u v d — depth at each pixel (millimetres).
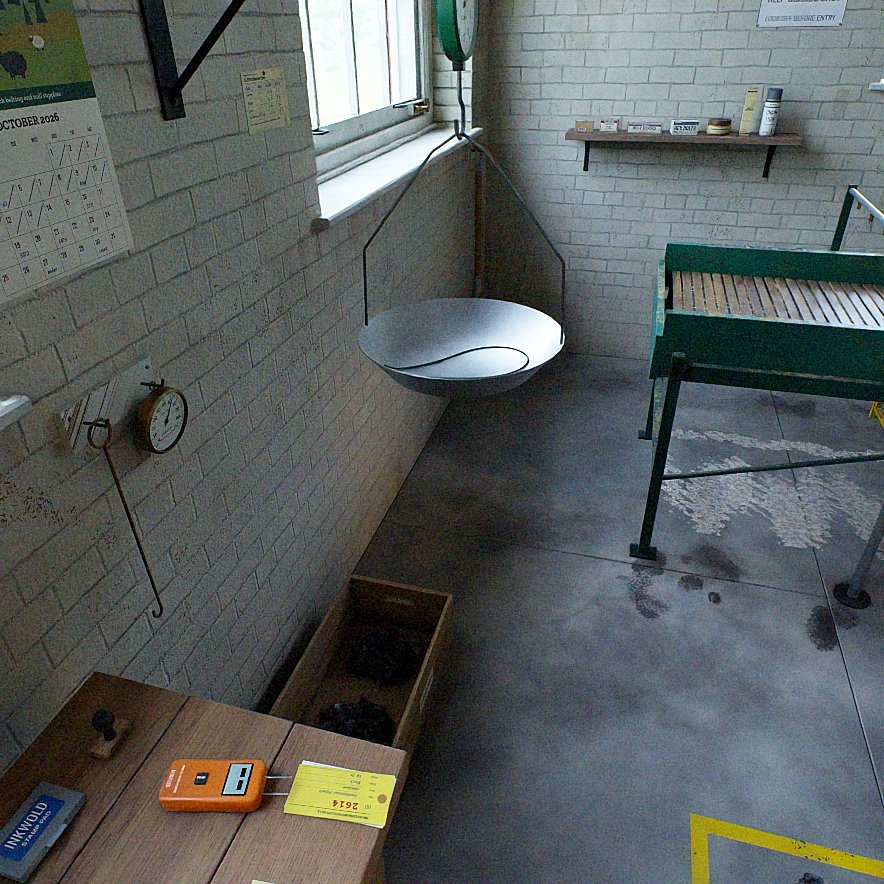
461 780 1844
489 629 2300
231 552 1685
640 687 2091
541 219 3842
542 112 3561
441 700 2062
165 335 1335
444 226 3134
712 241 3653
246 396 1657
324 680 2117
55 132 1026
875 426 3395
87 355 1148
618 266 3857
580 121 3413
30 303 1025
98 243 1137
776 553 2603
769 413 3522
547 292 4050
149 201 1243
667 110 3399
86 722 1036
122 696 1075
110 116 1128
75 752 993
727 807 1770
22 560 1073
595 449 3252
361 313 2299
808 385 2110
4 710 1078
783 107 3260
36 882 842
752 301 2524
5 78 937
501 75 3525
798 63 3157
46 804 911
